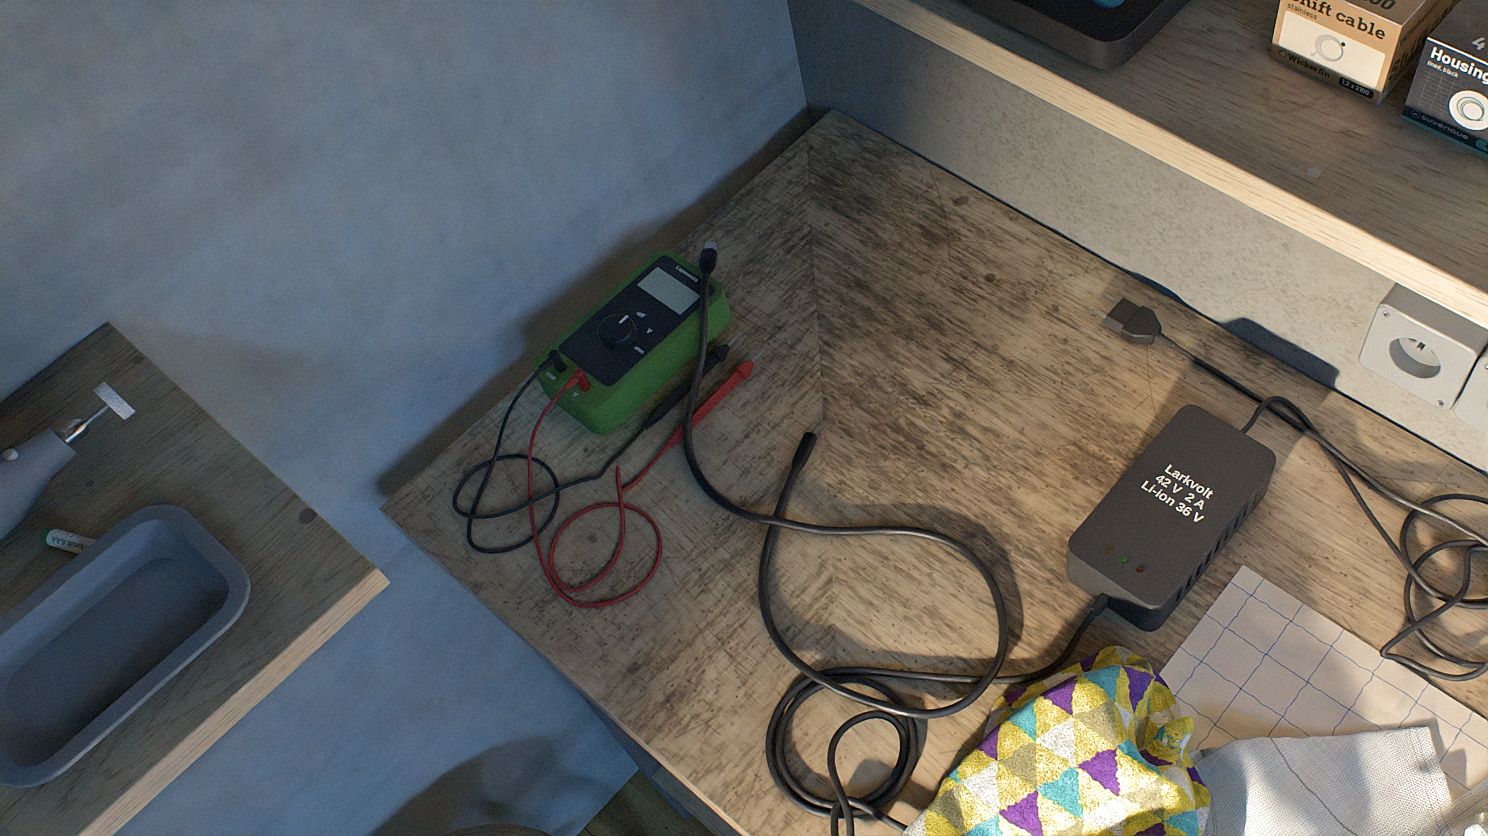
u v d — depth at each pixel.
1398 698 0.961
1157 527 0.999
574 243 1.202
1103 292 1.180
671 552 1.073
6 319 0.826
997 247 1.217
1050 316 1.171
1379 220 0.614
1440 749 0.942
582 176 1.163
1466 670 0.972
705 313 1.144
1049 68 0.682
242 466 0.808
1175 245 1.119
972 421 1.119
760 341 1.180
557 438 1.141
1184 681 0.982
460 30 0.978
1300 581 1.019
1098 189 1.136
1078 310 1.172
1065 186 1.165
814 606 1.038
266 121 0.894
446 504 1.114
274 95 0.888
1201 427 1.043
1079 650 1.003
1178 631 1.005
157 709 0.726
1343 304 1.030
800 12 1.252
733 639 1.029
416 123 0.992
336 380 1.066
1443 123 0.632
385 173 0.994
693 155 1.268
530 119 1.080
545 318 1.225
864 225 1.243
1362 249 0.619
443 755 1.487
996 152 1.199
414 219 1.040
